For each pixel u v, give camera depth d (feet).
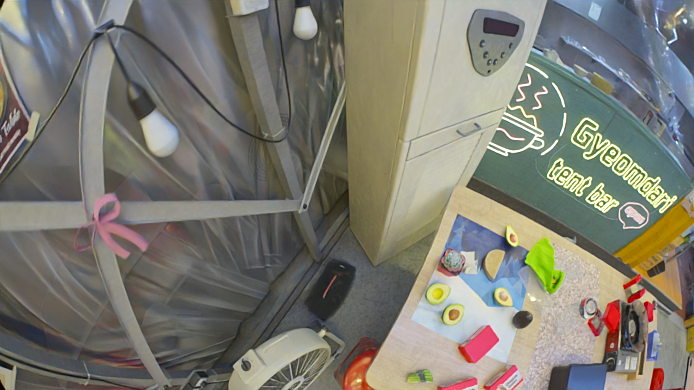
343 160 7.112
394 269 5.019
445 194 3.744
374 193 3.151
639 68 4.068
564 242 2.647
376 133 2.392
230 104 4.290
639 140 2.032
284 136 2.050
